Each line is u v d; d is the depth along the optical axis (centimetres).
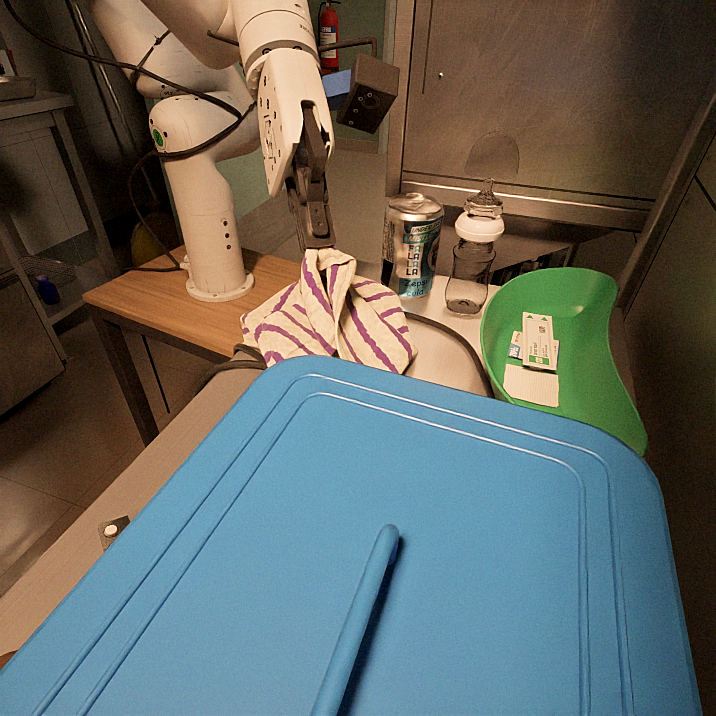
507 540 18.5
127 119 250.4
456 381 46.2
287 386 25.1
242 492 20.0
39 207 216.5
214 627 15.8
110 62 64.6
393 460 21.5
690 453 35.6
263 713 14.0
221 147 71.2
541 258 167.2
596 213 60.9
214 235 77.2
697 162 50.4
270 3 42.5
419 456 21.7
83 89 224.0
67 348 188.2
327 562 17.6
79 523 33.3
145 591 16.7
